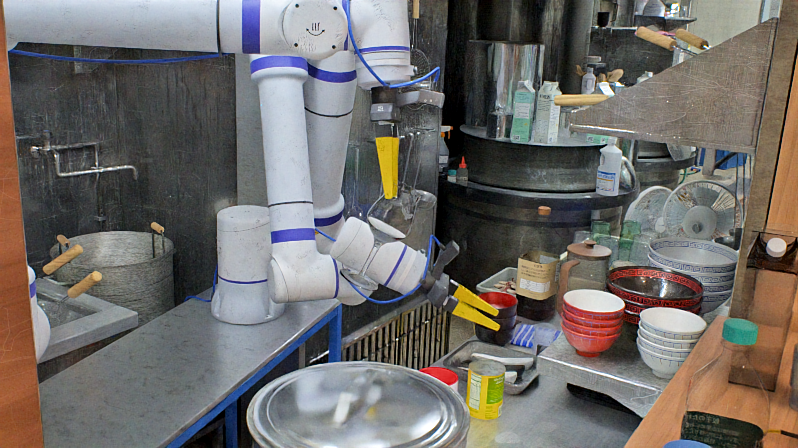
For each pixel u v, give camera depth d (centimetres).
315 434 101.5
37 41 117.0
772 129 144.8
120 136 285.4
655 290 178.0
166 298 249.6
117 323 203.8
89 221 282.2
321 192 202.9
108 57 276.3
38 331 146.4
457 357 184.8
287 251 170.7
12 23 113.2
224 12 116.6
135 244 267.5
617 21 731.3
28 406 20.0
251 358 189.8
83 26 114.6
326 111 189.3
